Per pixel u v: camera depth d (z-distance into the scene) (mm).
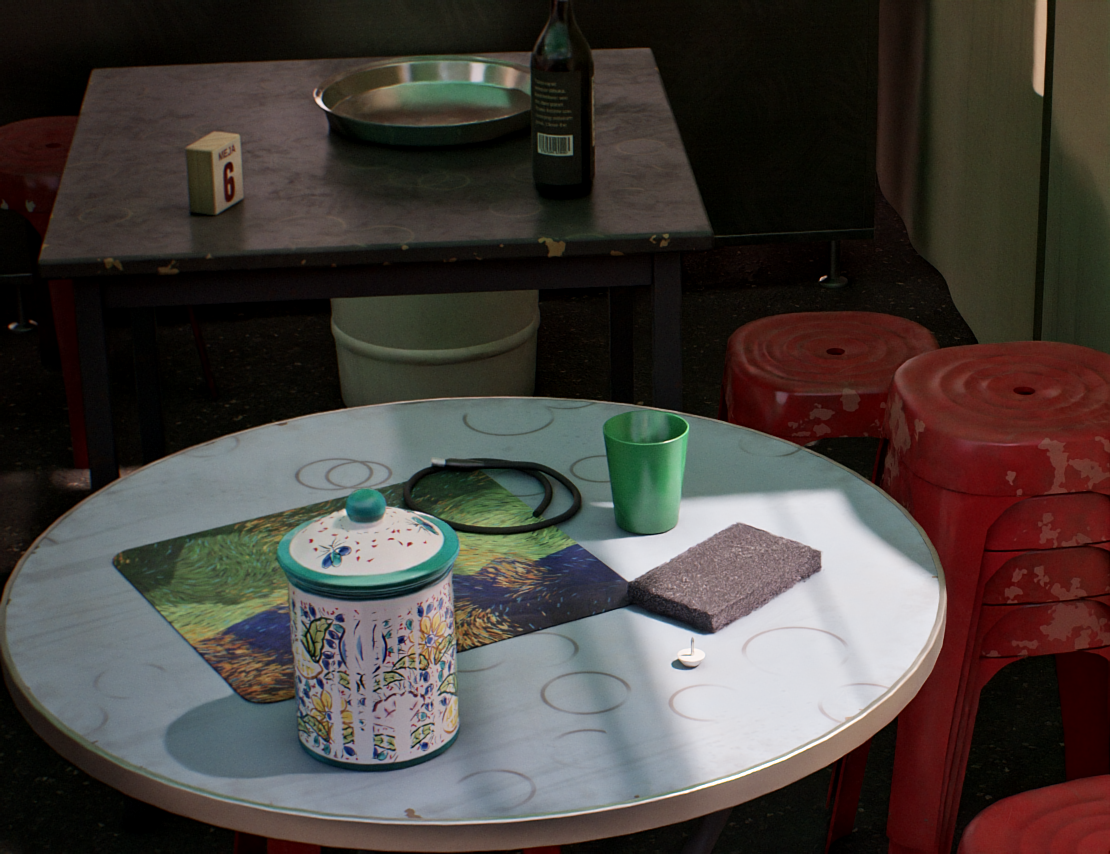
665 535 2594
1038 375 3230
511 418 2820
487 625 2425
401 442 2762
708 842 2482
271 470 2697
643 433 2618
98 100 3727
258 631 2404
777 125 5088
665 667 2371
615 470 2571
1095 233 4102
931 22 5133
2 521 4309
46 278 3197
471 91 3770
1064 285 4313
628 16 4955
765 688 2343
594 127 3401
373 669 2171
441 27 4895
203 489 2656
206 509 2617
